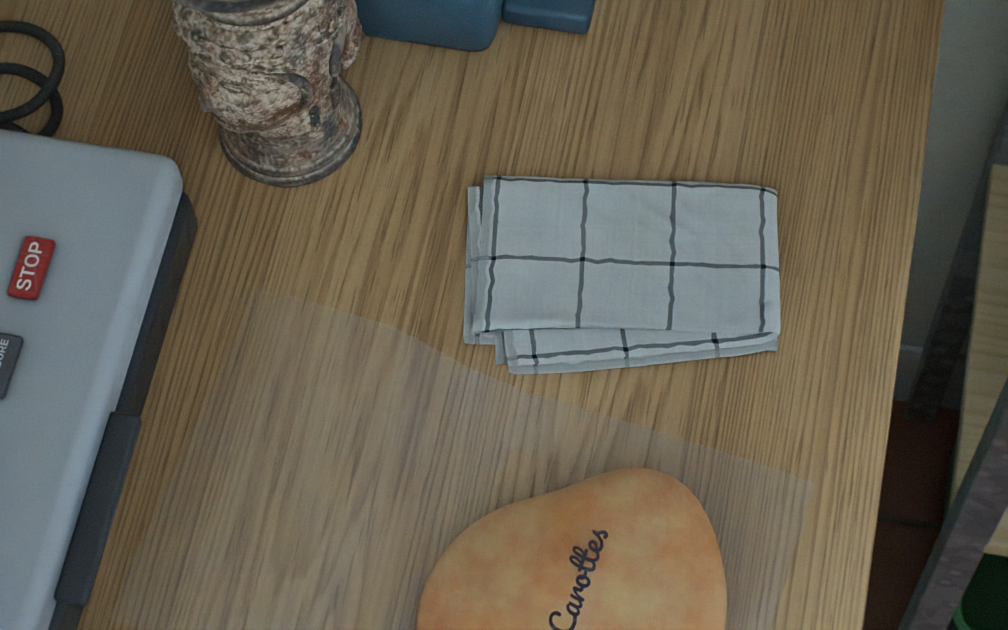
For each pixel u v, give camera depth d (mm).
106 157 1093
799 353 1116
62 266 1065
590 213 1148
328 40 1074
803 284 1134
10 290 1055
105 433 1041
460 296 1140
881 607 1981
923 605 1619
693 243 1138
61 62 1208
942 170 1700
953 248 1809
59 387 1036
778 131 1177
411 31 1189
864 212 1152
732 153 1172
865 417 1098
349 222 1164
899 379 2032
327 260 1154
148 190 1083
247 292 1147
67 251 1069
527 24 1206
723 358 1117
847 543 1068
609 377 1115
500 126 1187
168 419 1116
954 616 1665
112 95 1208
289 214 1168
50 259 1065
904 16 1207
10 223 1078
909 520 2020
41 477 1015
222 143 1183
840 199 1156
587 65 1202
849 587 1058
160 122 1198
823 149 1170
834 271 1136
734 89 1190
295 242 1160
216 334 1137
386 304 1140
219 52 1054
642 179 1167
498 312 1124
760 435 1096
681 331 1118
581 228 1145
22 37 1229
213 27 1043
